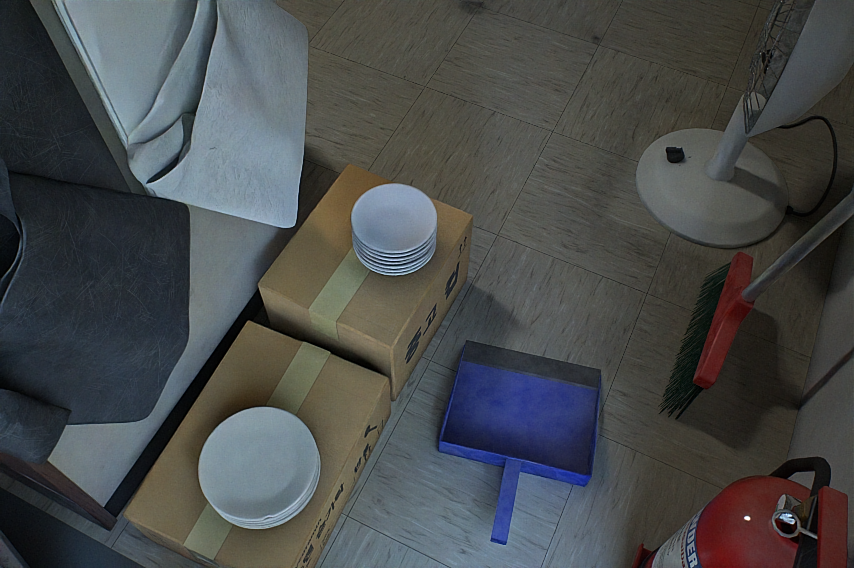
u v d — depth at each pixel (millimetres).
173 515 1075
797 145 1641
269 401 1166
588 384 1334
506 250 1489
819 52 1105
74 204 730
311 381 1185
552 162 1607
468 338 1386
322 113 1673
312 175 1581
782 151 1631
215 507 1023
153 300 874
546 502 1232
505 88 1720
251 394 1173
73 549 1185
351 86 1718
